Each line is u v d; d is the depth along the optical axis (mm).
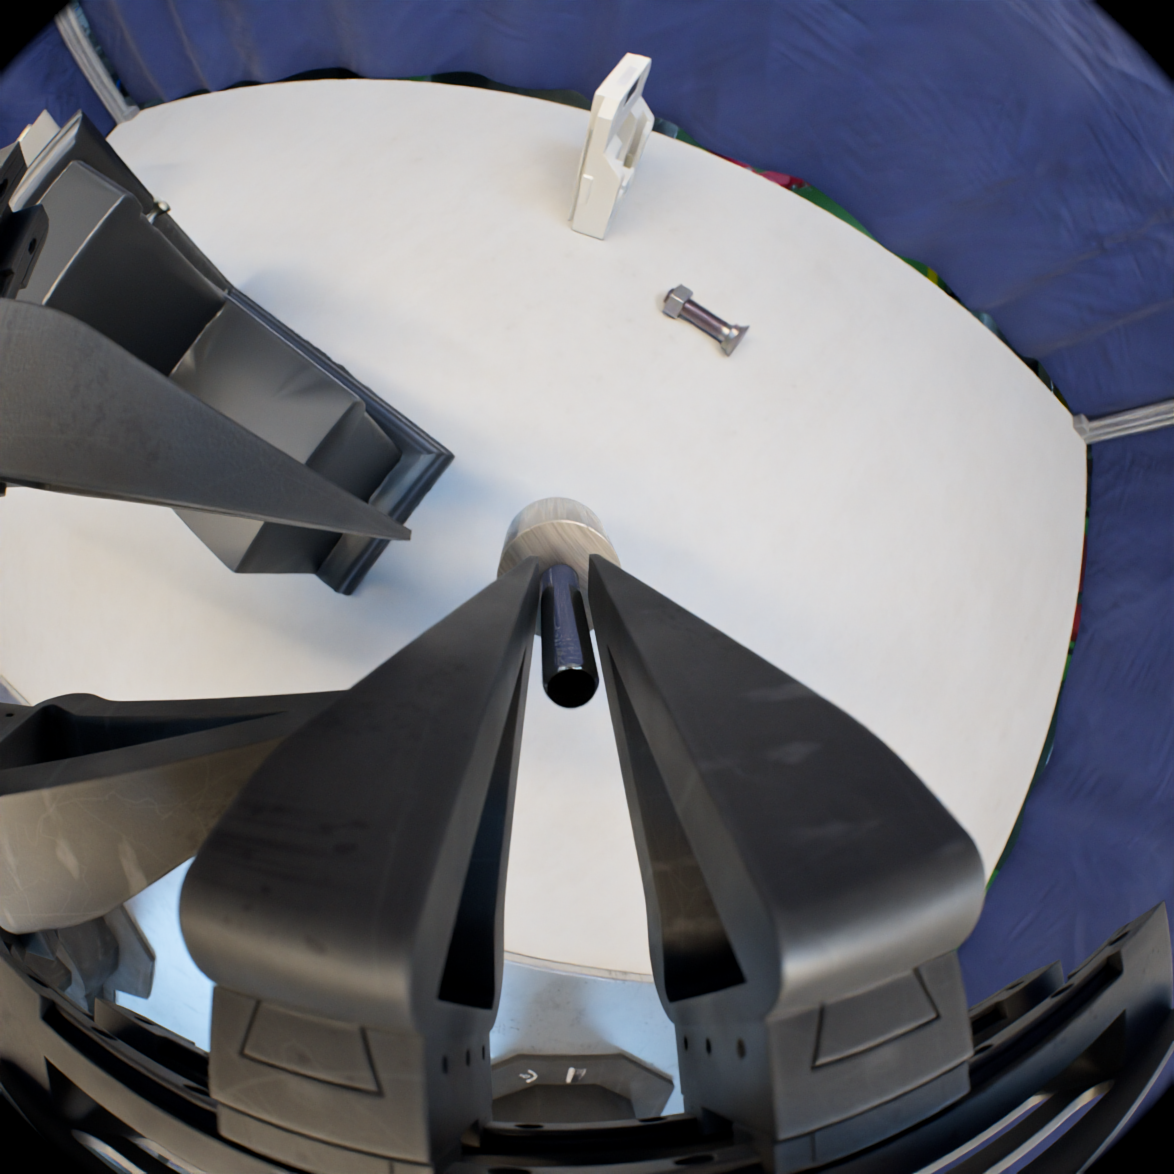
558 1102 267
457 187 306
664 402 325
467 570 308
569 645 74
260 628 290
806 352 340
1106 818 265
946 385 361
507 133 311
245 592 288
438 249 305
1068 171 151
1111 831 250
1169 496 270
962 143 200
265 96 276
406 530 73
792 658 336
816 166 322
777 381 336
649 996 310
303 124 285
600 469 319
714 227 332
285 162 285
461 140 306
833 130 270
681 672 57
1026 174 185
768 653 334
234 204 280
